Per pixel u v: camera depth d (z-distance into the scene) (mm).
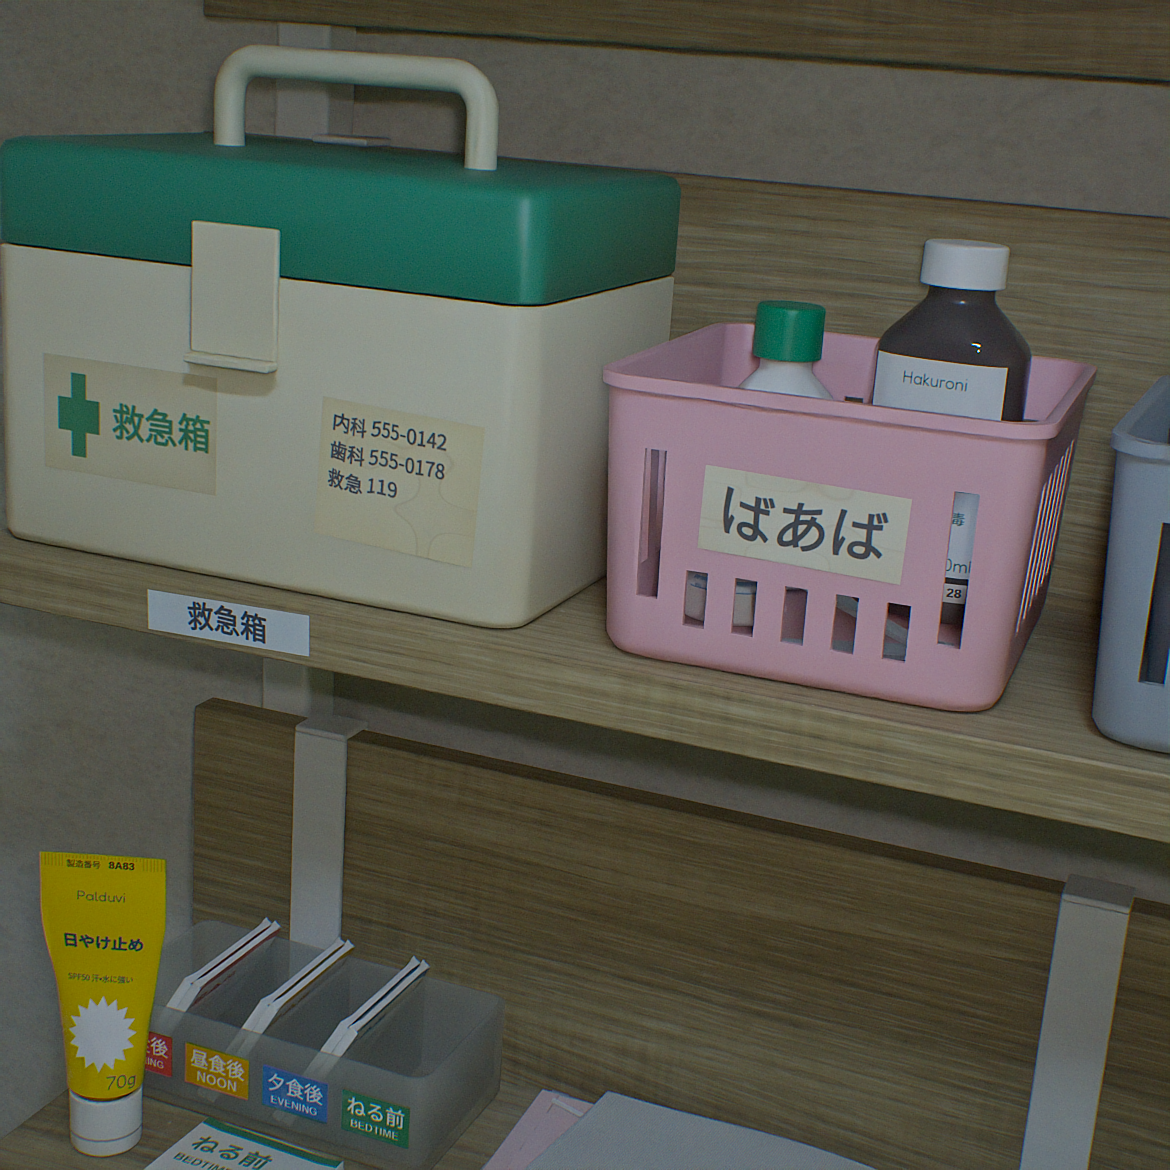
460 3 700
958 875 705
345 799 804
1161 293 628
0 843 947
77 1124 727
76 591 639
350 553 606
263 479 612
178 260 604
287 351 597
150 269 609
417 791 789
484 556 587
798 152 710
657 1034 771
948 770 534
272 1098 743
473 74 618
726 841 739
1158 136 659
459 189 562
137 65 811
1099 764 516
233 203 592
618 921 766
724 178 680
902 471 528
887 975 725
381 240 575
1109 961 686
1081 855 731
